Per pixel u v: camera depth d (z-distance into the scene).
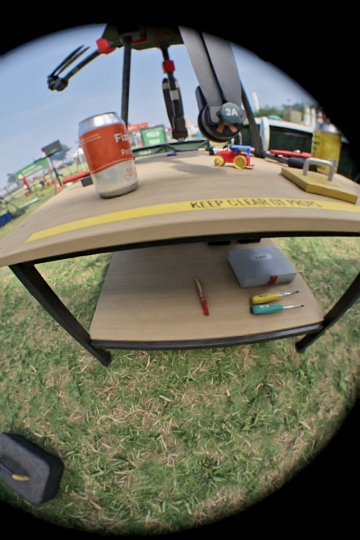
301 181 0.134
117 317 0.478
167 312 0.449
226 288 0.451
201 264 0.547
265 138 0.333
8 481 0.205
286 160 0.224
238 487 0.180
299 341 0.378
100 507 0.202
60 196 0.372
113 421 0.404
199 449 0.294
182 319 0.422
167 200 0.168
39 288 0.285
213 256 0.560
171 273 0.552
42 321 0.770
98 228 0.154
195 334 0.382
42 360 0.609
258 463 0.208
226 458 0.253
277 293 0.362
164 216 0.140
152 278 0.557
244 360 0.433
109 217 0.167
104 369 0.538
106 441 0.361
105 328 0.460
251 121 0.261
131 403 0.436
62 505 0.206
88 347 0.452
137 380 0.487
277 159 0.252
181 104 0.410
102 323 0.475
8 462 0.252
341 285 0.429
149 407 0.416
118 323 0.462
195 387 0.425
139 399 0.441
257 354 0.430
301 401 0.271
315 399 0.250
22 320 0.793
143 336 0.416
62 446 0.356
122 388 0.477
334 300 0.408
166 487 0.235
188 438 0.317
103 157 0.176
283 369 0.355
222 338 0.365
